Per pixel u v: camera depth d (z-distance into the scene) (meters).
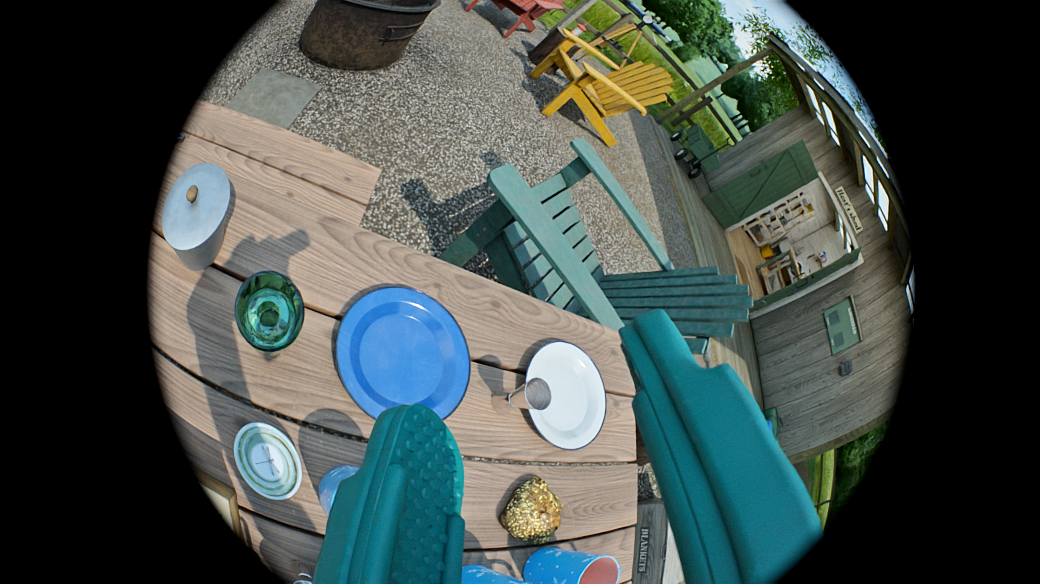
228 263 0.333
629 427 0.715
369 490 0.055
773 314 4.007
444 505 0.071
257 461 0.269
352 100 1.465
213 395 0.263
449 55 2.157
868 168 2.448
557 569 0.389
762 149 4.712
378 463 0.062
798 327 3.616
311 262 0.426
